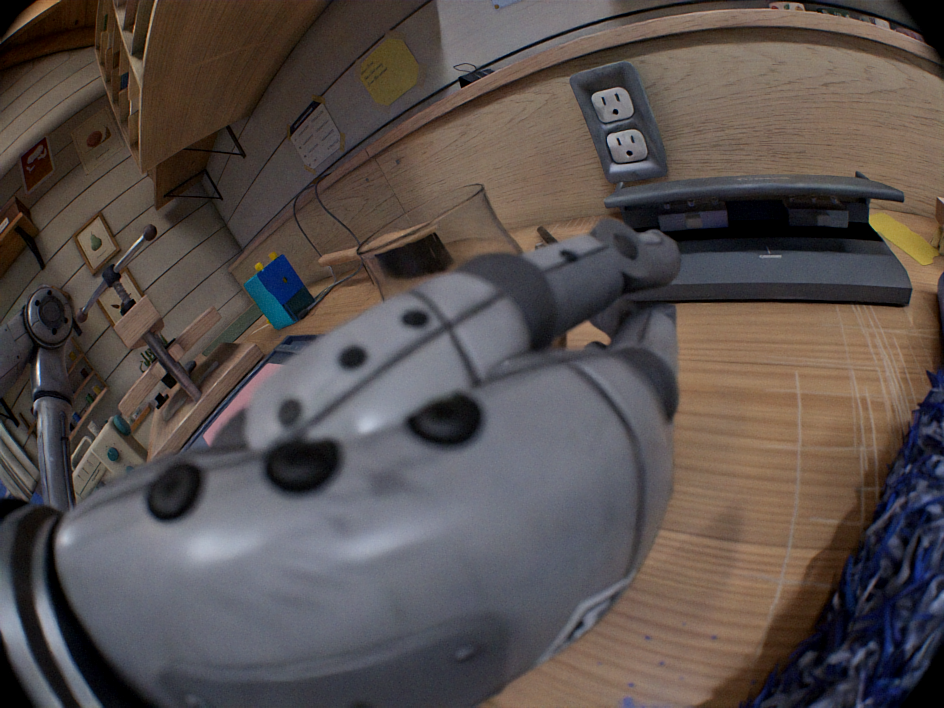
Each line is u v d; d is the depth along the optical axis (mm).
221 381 423
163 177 706
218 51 287
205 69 308
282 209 885
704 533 91
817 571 52
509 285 53
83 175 592
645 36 176
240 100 510
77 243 640
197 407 393
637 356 52
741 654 50
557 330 62
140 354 841
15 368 137
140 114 275
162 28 147
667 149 251
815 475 76
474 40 330
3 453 306
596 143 251
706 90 186
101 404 783
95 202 676
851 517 54
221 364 493
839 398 87
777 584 60
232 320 1235
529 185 366
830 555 52
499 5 274
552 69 251
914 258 77
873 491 52
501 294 50
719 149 219
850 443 72
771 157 188
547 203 371
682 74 189
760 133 180
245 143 721
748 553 75
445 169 408
